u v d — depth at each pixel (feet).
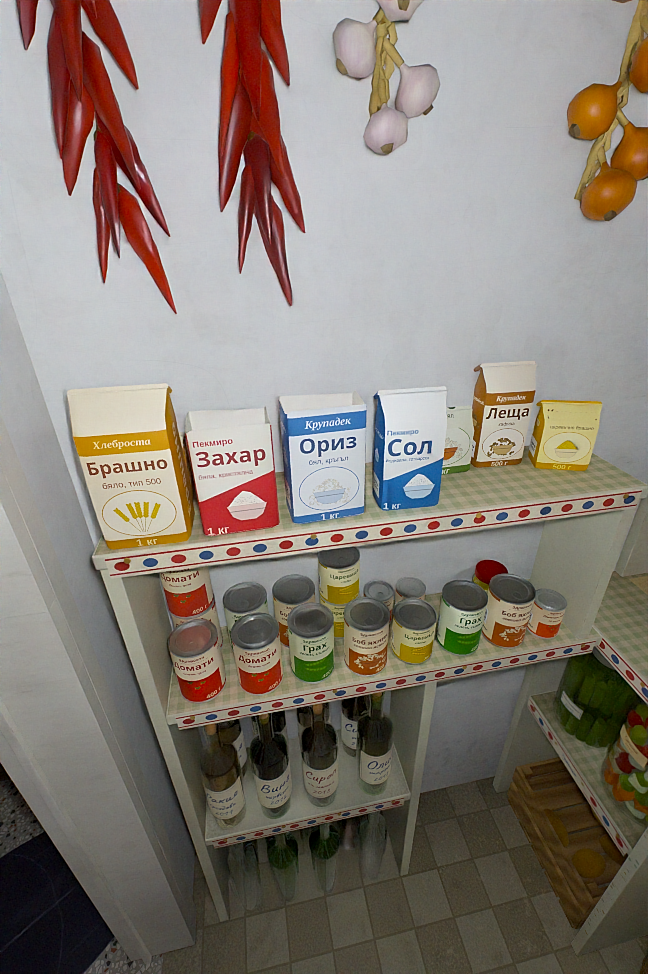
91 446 1.598
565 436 2.243
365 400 2.310
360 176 1.838
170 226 1.797
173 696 2.408
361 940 3.467
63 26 1.321
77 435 1.580
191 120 1.654
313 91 1.680
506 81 1.777
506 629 2.565
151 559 1.831
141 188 1.637
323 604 2.658
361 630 2.319
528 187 1.976
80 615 2.142
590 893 3.268
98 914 3.611
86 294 1.854
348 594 2.560
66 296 1.845
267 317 2.029
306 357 2.148
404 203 1.914
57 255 1.773
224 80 1.442
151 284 1.881
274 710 2.435
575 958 3.355
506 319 2.245
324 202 1.857
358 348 2.175
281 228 1.757
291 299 1.872
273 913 3.617
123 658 2.683
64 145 1.439
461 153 1.866
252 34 1.391
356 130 1.762
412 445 1.878
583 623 2.614
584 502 2.132
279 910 3.632
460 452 2.263
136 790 2.533
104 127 1.530
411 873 3.823
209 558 1.882
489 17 1.674
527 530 2.964
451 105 1.781
